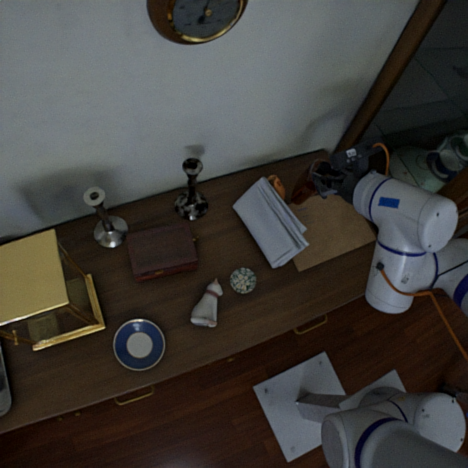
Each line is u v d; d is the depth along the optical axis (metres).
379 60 0.856
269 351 1.720
